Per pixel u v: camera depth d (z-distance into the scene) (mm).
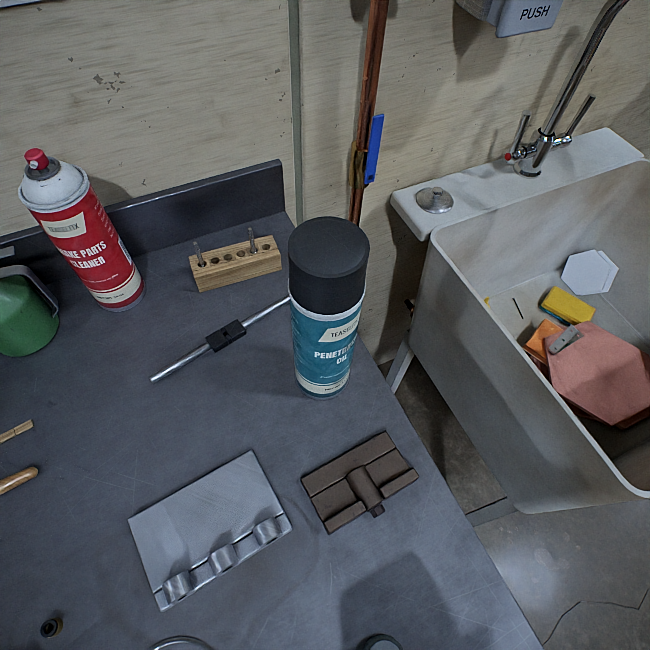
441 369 856
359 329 1216
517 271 984
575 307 980
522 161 780
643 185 864
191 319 553
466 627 383
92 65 425
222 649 369
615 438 842
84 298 566
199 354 518
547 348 887
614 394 838
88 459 453
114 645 367
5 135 439
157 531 408
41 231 510
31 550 405
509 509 836
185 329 545
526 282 1049
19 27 374
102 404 487
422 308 827
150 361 519
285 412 489
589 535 1243
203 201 581
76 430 470
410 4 519
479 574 406
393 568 407
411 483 443
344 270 304
